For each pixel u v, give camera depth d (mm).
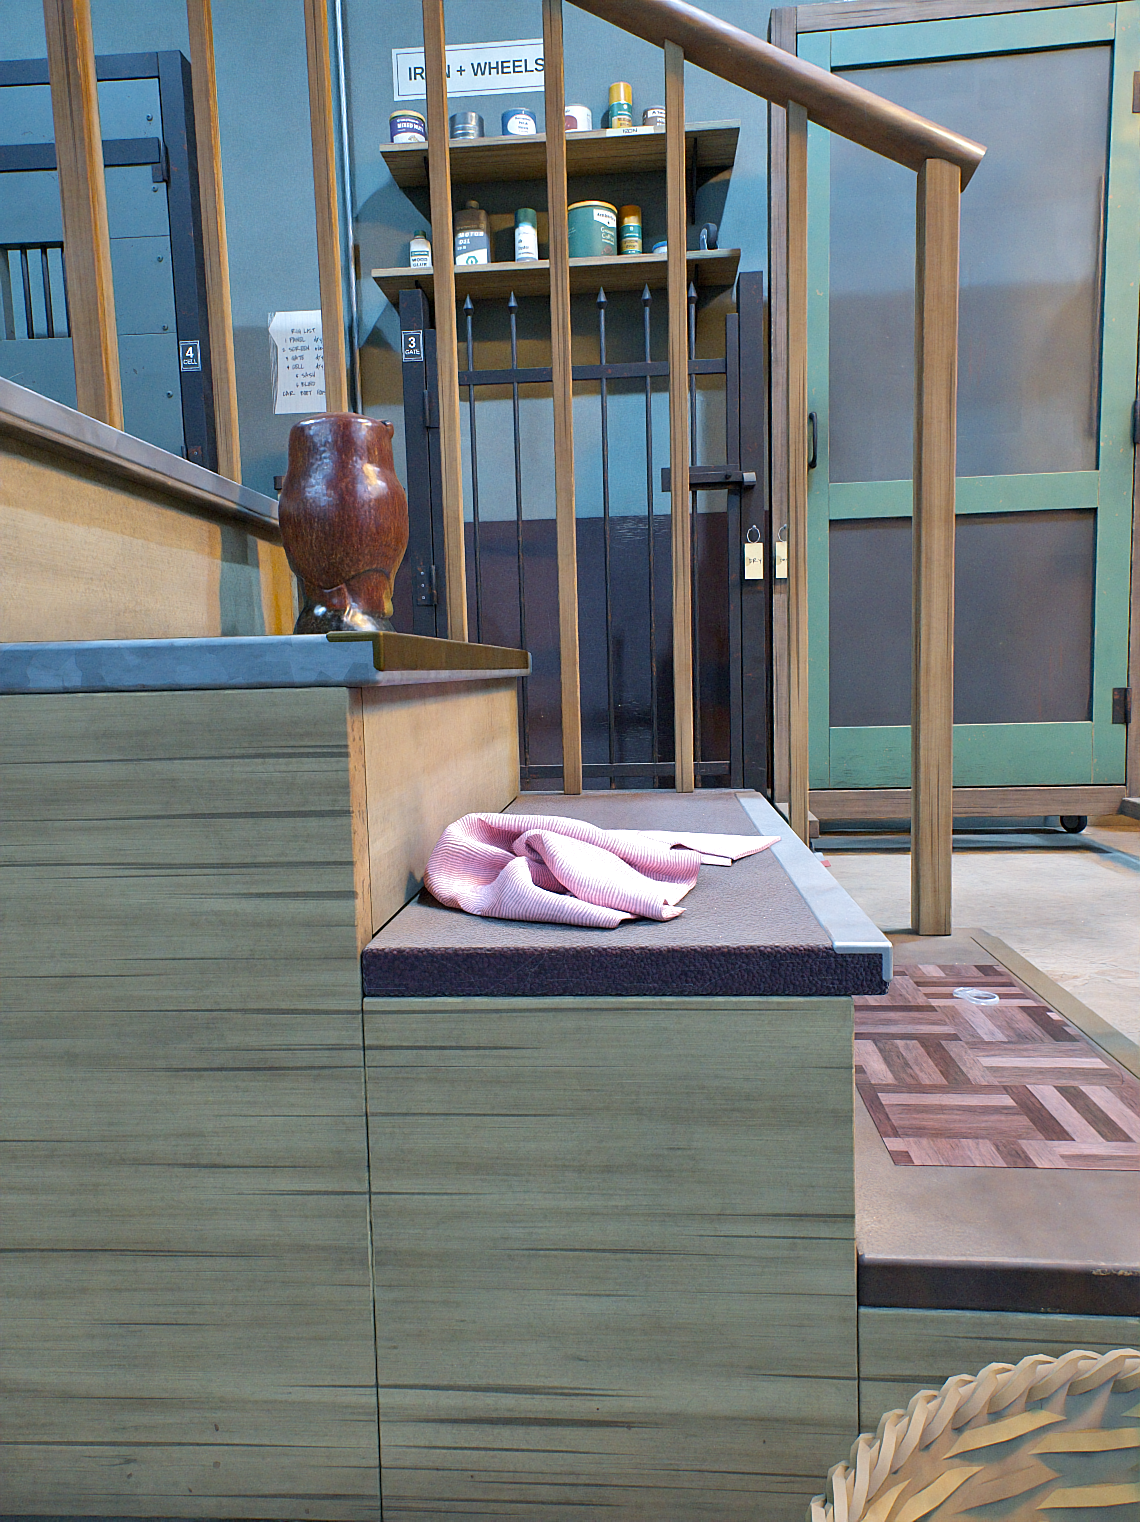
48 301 2837
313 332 3272
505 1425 630
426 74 1258
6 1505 659
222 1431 644
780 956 591
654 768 2819
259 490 3332
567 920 640
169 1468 649
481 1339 626
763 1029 596
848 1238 603
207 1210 632
